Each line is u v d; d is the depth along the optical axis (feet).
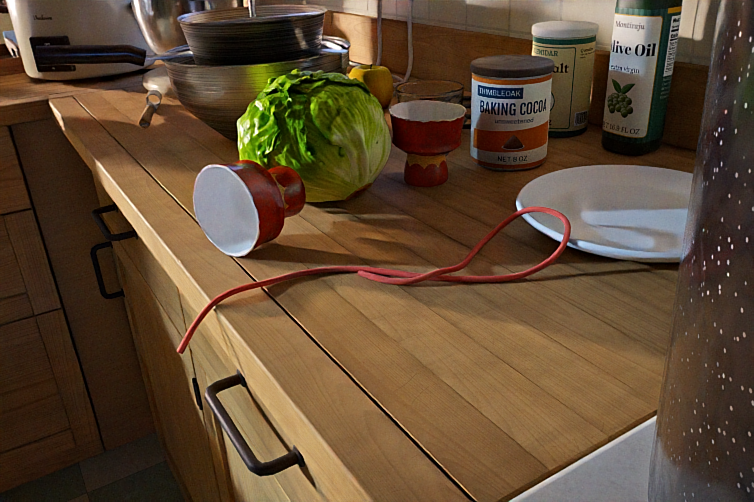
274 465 1.743
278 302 1.708
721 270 0.601
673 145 2.734
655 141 2.624
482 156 2.554
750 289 0.548
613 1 2.838
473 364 1.429
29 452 4.921
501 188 2.373
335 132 2.046
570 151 2.721
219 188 2.020
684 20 2.587
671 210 2.049
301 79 2.157
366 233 2.070
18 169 4.203
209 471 3.241
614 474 1.107
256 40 2.697
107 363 5.076
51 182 4.401
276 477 2.084
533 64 2.419
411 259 1.895
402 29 4.145
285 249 1.992
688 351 0.696
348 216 2.200
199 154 2.902
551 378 1.374
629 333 1.510
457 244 1.971
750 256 0.545
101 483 5.210
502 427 1.246
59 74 4.373
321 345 1.521
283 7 3.205
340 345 1.516
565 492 1.077
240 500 2.859
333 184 2.140
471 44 3.626
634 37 2.442
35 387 4.791
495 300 1.668
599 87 2.965
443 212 2.196
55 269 4.617
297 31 2.759
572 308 1.618
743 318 0.562
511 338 1.512
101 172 2.841
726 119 0.590
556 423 1.250
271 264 1.904
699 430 0.664
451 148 2.322
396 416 1.287
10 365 4.639
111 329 4.995
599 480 1.097
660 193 2.179
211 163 2.779
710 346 0.631
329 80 2.202
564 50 2.731
